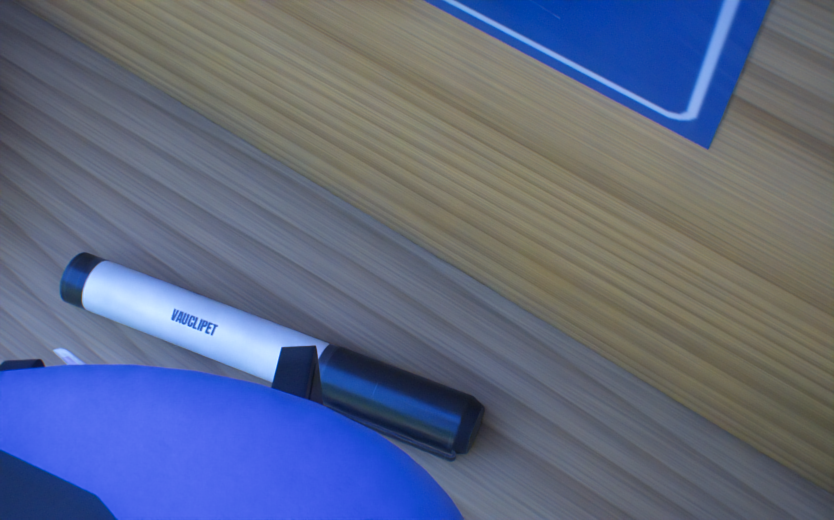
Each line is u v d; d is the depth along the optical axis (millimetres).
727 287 192
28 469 51
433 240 295
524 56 159
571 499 285
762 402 241
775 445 267
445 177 237
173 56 289
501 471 289
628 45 137
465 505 287
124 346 313
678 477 284
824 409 219
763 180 148
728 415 269
